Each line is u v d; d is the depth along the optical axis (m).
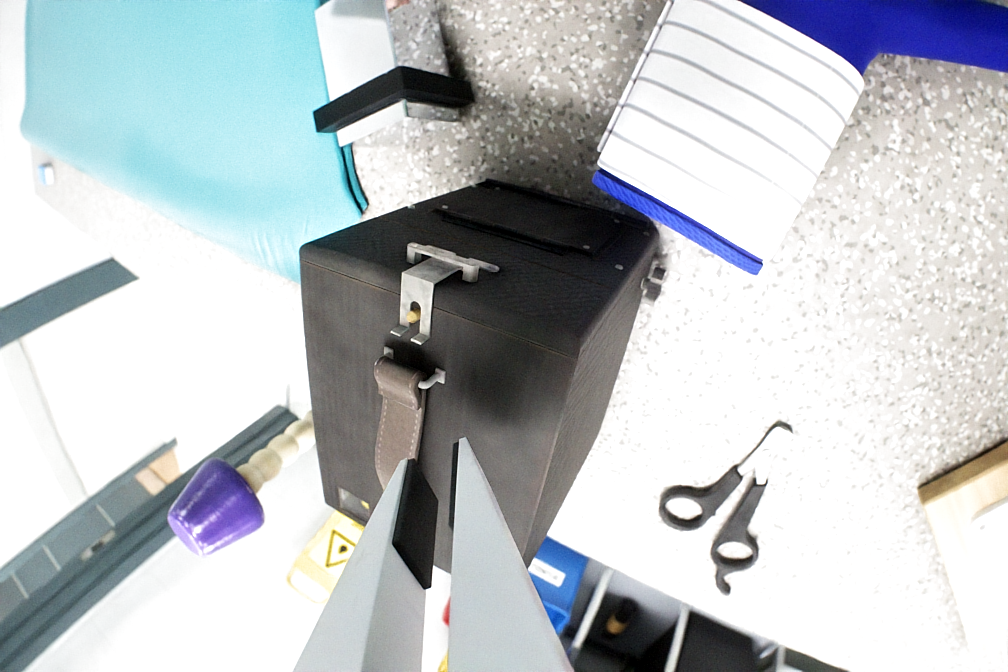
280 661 1.335
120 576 1.274
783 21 0.118
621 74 0.185
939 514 0.186
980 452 0.176
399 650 0.078
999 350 0.155
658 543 0.293
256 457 0.250
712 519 0.267
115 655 1.122
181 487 1.569
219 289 0.378
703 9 0.125
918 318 0.171
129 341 2.323
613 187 0.160
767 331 0.208
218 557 1.552
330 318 0.151
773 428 0.227
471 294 0.127
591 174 0.212
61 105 0.380
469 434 0.146
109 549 1.282
